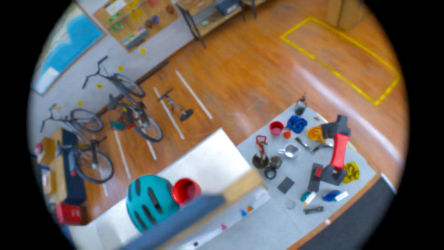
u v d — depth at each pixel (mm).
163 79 3274
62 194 2344
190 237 411
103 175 2772
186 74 3139
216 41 3274
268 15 3172
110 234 773
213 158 783
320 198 1056
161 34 3003
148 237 274
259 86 2569
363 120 1929
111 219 806
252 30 3115
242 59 2887
